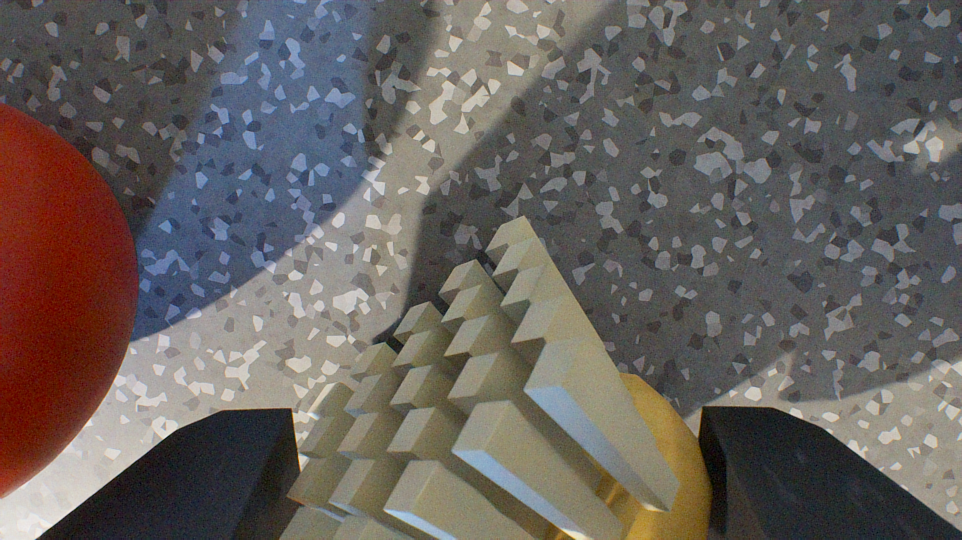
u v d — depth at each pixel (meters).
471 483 0.084
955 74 0.116
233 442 0.094
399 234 0.122
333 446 0.104
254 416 0.099
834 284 0.121
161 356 0.126
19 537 0.131
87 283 0.090
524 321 0.082
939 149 0.117
